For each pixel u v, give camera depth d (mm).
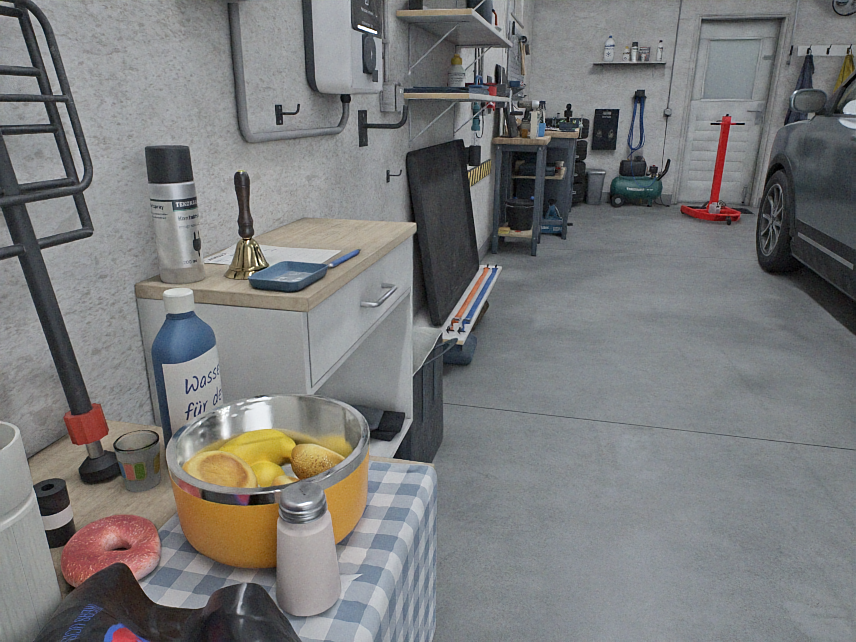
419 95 2159
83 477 720
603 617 1390
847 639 1337
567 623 1373
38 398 790
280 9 1318
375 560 599
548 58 7116
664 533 1666
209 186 1118
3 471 451
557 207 6241
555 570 1530
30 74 678
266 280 901
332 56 1420
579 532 1667
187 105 1037
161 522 657
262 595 499
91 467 718
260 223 1310
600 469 1958
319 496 517
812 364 2774
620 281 4073
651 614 1399
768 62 6785
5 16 702
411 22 2239
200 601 552
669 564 1553
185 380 720
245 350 932
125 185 910
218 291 911
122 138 896
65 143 714
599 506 1777
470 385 2540
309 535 511
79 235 724
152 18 937
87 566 559
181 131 1027
